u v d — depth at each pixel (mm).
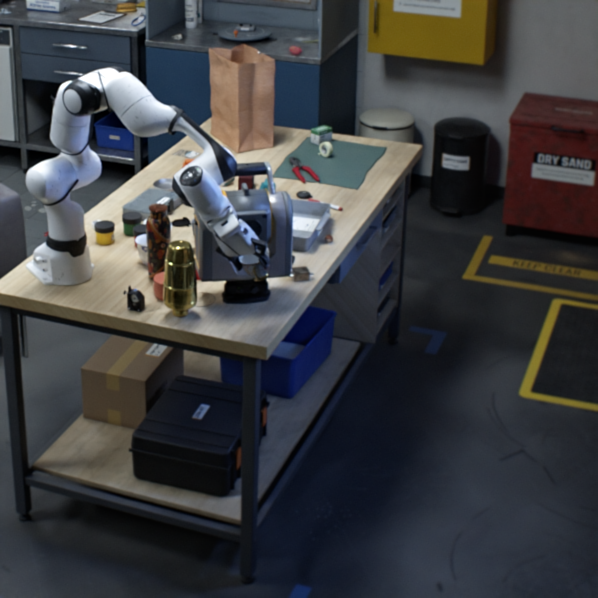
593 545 3861
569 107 6028
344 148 4865
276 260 3612
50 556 3937
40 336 5319
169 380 4387
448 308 5441
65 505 4193
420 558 3858
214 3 6772
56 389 4909
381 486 4233
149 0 6411
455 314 5386
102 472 4028
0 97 6989
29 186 3684
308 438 4211
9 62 6883
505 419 4589
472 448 4422
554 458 4333
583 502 4079
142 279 3843
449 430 4539
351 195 4423
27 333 5346
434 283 5674
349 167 4673
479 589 3700
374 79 6680
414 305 5479
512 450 4396
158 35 6553
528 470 4274
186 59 6396
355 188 4474
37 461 4095
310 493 4214
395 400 4752
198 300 3702
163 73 6483
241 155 4827
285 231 3581
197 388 4185
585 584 3685
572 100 6130
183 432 3936
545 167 5908
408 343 5164
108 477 4000
